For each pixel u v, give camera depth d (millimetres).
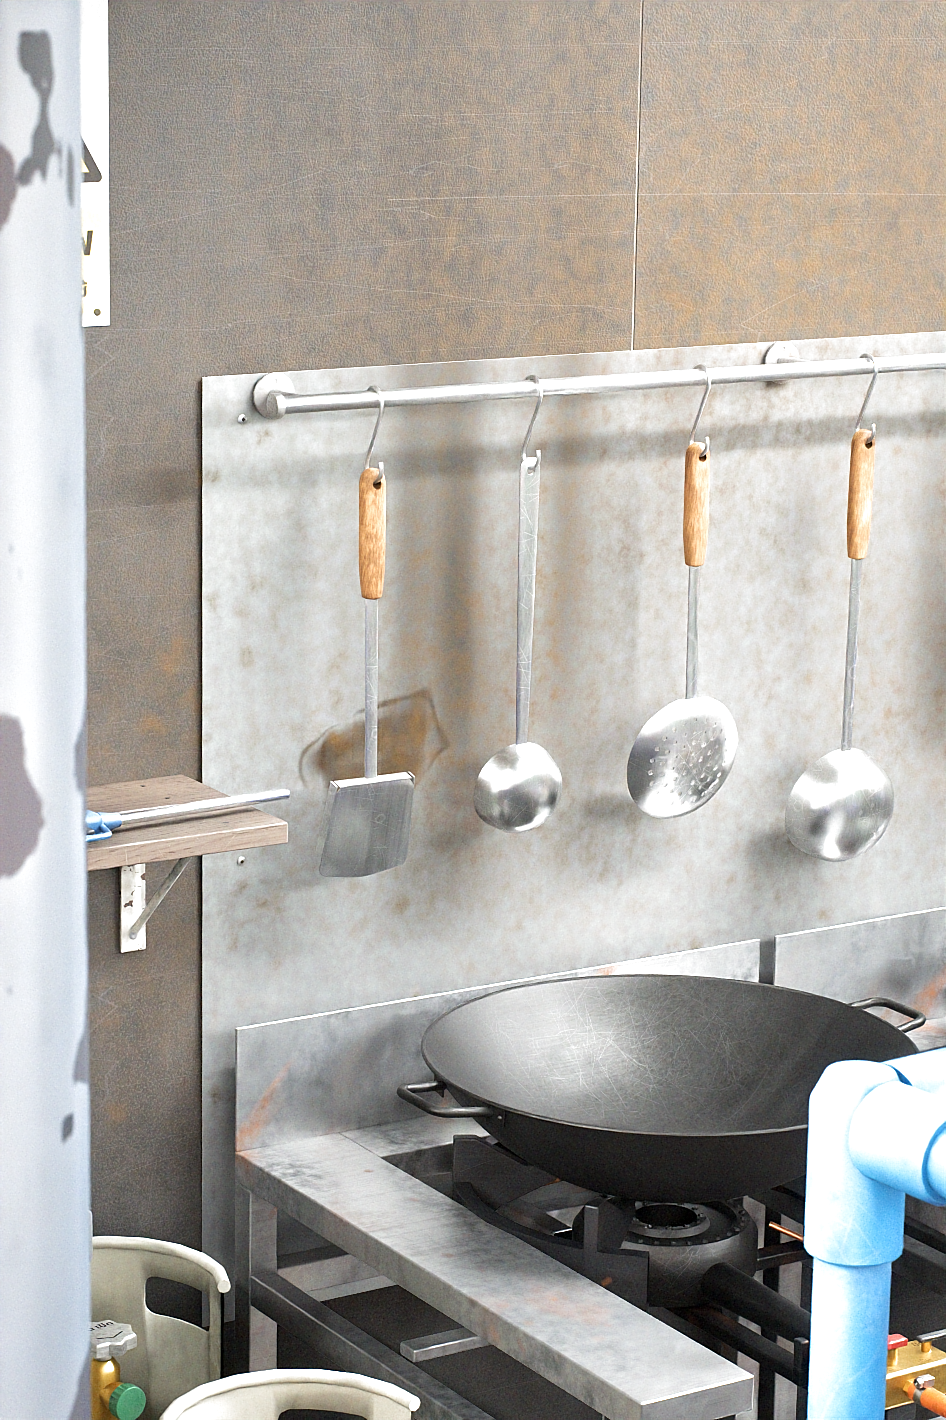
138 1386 3218
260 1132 3321
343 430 3254
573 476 3401
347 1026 3350
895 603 3646
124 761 3205
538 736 3439
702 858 3576
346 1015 3347
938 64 3545
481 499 3350
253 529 3224
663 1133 3001
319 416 3238
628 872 3530
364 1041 3363
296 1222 3399
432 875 3404
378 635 3318
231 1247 3364
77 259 596
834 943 3652
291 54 3155
